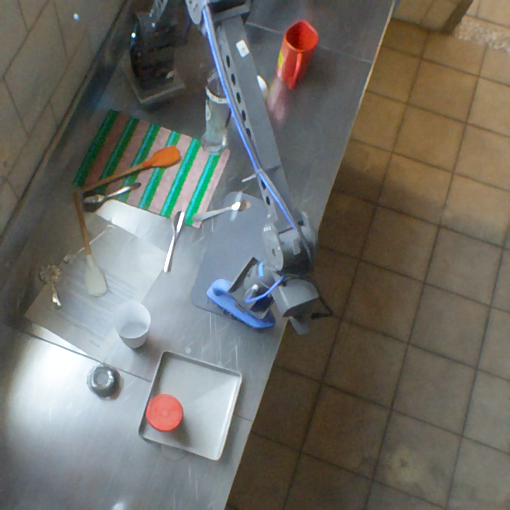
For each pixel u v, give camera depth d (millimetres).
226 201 1067
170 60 1079
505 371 1884
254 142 692
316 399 1848
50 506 898
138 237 1044
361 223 2044
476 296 1964
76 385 959
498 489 1766
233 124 1125
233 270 1024
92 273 1004
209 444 929
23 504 899
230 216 1057
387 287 1969
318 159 1103
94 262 1015
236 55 665
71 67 970
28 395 952
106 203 1066
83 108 1064
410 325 1928
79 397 952
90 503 901
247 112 680
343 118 1134
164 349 981
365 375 1871
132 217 1058
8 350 975
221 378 964
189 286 1017
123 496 905
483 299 1961
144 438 924
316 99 1147
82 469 917
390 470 1779
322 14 1215
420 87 2232
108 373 934
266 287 828
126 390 957
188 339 987
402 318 1935
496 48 2298
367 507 1743
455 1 2168
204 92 1147
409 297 1959
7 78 776
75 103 1027
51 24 842
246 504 1740
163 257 1033
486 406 1846
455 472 1780
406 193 2085
